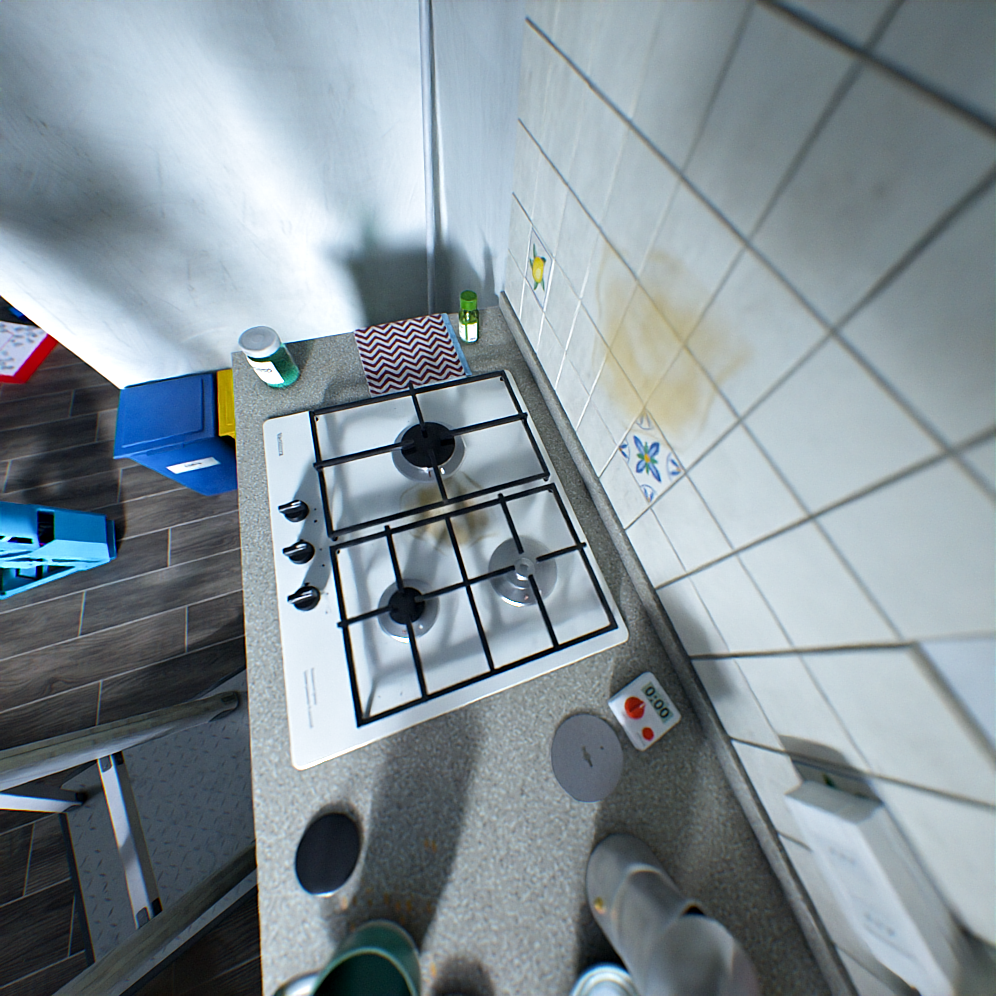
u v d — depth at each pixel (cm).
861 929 32.2
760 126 26.2
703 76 29.1
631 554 60.0
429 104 90.8
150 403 129.1
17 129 78.1
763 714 42.0
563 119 47.3
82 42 72.1
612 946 43.1
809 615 32.9
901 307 21.7
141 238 100.0
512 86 59.0
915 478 23.3
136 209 94.8
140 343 123.0
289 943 41.4
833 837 32.4
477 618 55.1
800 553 32.1
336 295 130.6
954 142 18.3
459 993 40.7
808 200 24.7
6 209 87.5
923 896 28.5
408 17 82.4
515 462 70.1
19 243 93.2
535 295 69.7
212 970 99.7
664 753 51.8
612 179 41.9
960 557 22.2
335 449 68.7
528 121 55.4
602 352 53.2
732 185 29.2
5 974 96.9
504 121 64.9
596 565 62.4
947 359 20.5
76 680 125.9
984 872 25.5
